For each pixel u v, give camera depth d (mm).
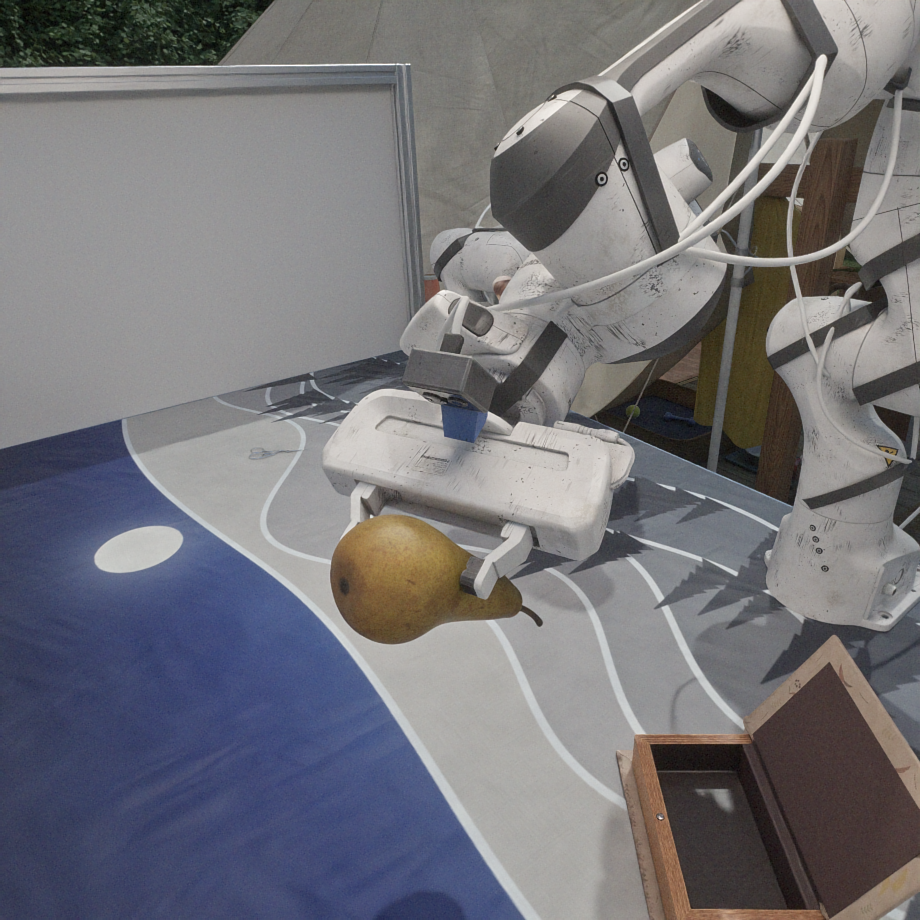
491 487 434
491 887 609
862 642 858
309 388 1713
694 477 1242
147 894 615
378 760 732
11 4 32867
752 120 546
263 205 1603
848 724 586
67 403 1511
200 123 1470
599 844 640
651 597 951
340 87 1610
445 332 457
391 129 1715
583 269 448
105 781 722
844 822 549
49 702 823
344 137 1655
